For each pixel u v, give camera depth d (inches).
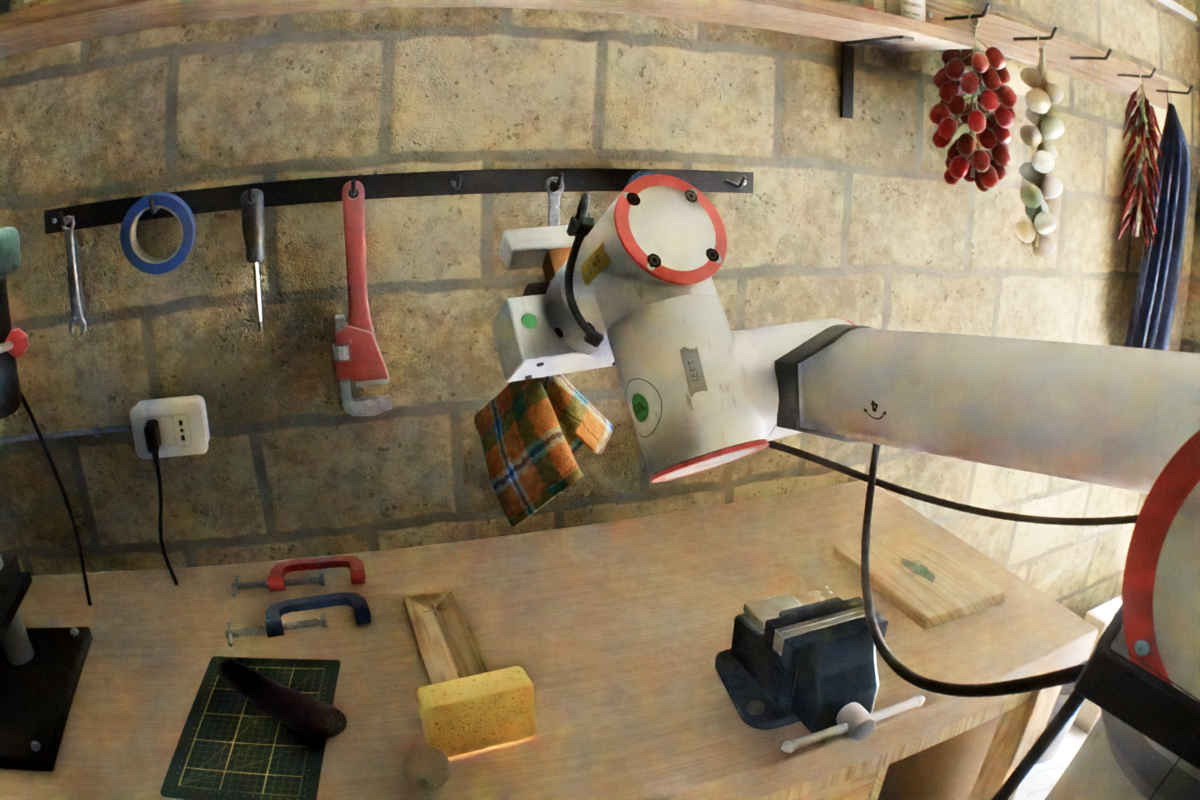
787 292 52.59
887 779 63.37
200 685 32.65
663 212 19.95
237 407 42.23
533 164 44.39
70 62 32.80
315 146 39.79
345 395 43.40
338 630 38.89
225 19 35.69
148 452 39.34
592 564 47.11
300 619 39.50
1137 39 59.00
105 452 39.78
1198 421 11.66
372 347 42.84
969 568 44.22
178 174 37.35
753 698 33.95
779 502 55.75
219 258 39.58
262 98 37.90
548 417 29.44
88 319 37.47
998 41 52.11
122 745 27.49
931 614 39.66
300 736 30.41
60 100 33.24
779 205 50.54
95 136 34.77
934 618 39.61
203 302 39.90
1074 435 14.09
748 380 19.77
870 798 38.11
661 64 45.14
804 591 44.13
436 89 41.20
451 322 45.42
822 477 58.20
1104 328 66.55
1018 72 54.62
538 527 51.15
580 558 47.78
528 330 24.55
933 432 17.39
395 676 35.60
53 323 36.63
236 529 44.08
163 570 42.59
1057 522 17.35
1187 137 65.33
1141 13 58.45
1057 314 63.25
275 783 27.31
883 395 18.38
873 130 51.41
